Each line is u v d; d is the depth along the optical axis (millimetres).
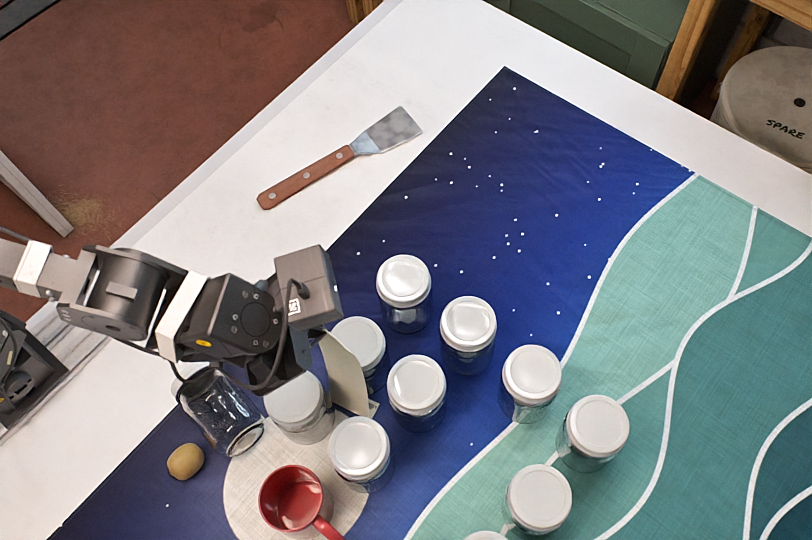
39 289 609
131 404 1037
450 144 1226
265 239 1156
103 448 1009
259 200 1183
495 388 1023
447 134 1236
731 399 1002
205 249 1152
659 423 990
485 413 1007
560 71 1293
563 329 1061
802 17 1190
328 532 864
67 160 2136
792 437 974
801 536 916
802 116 1602
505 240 1135
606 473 962
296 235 1157
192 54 2314
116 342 1083
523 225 1146
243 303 621
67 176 2109
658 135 1218
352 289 1106
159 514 962
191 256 1147
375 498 960
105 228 2020
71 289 608
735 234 1122
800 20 1196
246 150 1240
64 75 2295
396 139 1231
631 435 984
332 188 1196
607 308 1073
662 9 1558
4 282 609
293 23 2359
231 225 1171
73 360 1040
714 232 1125
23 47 2360
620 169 1188
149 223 1183
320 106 1279
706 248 1113
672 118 1234
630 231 1133
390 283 963
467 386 1027
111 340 1083
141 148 2146
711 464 962
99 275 623
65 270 612
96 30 2382
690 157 1195
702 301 1072
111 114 2212
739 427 983
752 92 1639
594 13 1583
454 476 969
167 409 1031
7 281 605
